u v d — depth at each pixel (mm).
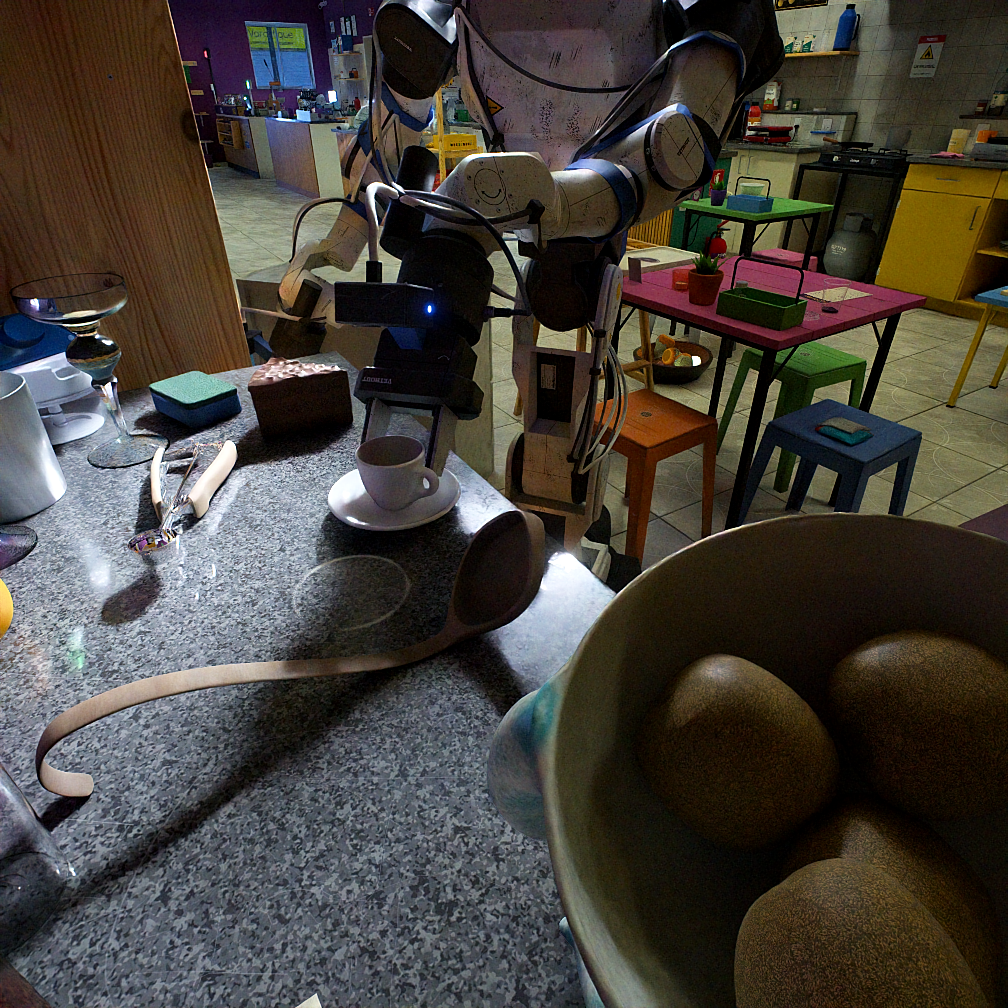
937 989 102
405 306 490
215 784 359
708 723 162
